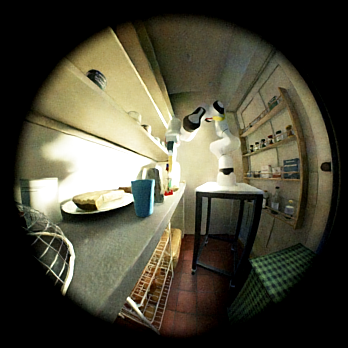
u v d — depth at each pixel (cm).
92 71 9.2
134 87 27.6
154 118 56.1
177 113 114.0
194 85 97.1
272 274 9.4
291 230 26.0
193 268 48.2
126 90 28.1
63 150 16.3
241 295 12.9
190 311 19.7
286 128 28.9
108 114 18.6
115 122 23.4
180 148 113.2
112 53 10.5
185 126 37.0
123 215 18.2
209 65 61.2
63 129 14.2
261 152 61.2
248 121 71.8
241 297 12.4
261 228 55.0
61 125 13.2
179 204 102.8
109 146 37.2
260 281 9.7
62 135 15.0
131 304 6.9
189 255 71.0
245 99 63.8
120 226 13.4
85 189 25.6
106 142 34.9
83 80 6.7
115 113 19.1
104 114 18.0
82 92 8.8
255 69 29.9
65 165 17.5
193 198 110.0
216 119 55.5
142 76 34.9
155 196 26.7
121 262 6.1
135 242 9.9
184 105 111.8
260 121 48.9
